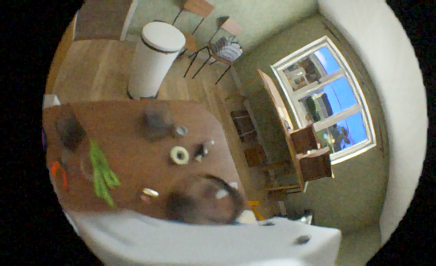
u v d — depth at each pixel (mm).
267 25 1545
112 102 233
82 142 122
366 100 1006
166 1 680
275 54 1893
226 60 1593
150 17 773
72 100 281
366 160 1007
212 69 2045
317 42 1443
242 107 2306
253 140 2155
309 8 1122
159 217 222
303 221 1209
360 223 743
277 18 1400
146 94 870
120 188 180
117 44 737
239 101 2309
